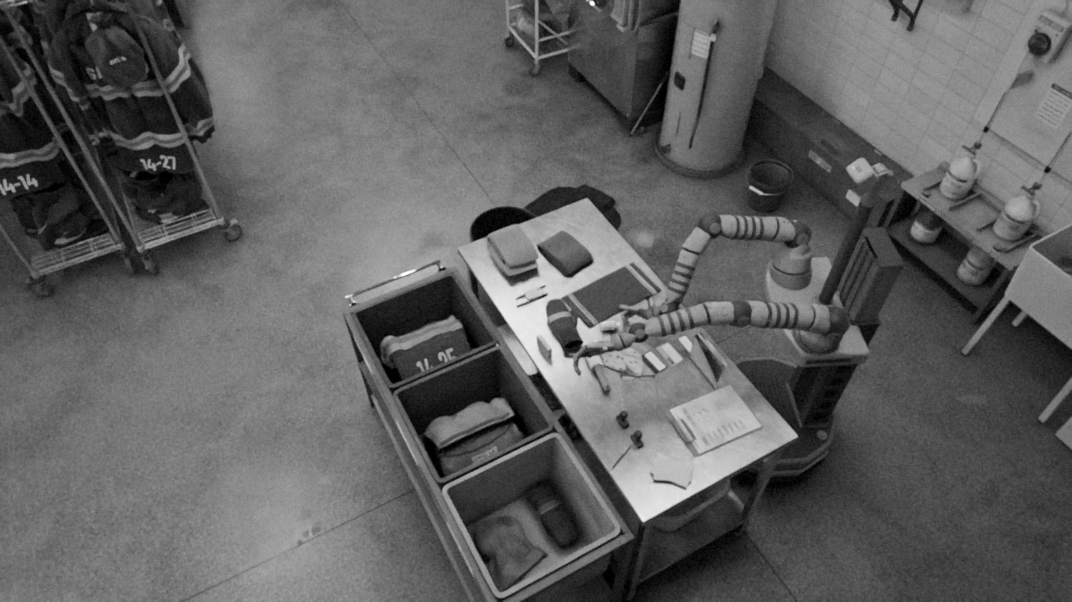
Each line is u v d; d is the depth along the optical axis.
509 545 3.133
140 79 3.913
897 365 4.280
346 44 6.478
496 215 4.273
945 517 3.698
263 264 4.830
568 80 6.103
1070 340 3.683
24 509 3.772
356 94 6.008
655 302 3.421
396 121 5.777
